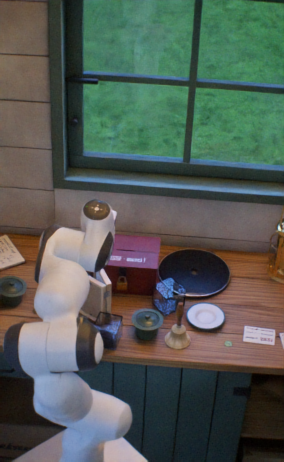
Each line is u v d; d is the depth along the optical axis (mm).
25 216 2998
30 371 1799
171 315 2734
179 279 2846
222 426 2796
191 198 2891
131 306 2762
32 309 2733
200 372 2638
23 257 2940
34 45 2579
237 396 2696
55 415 1854
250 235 2969
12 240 3013
